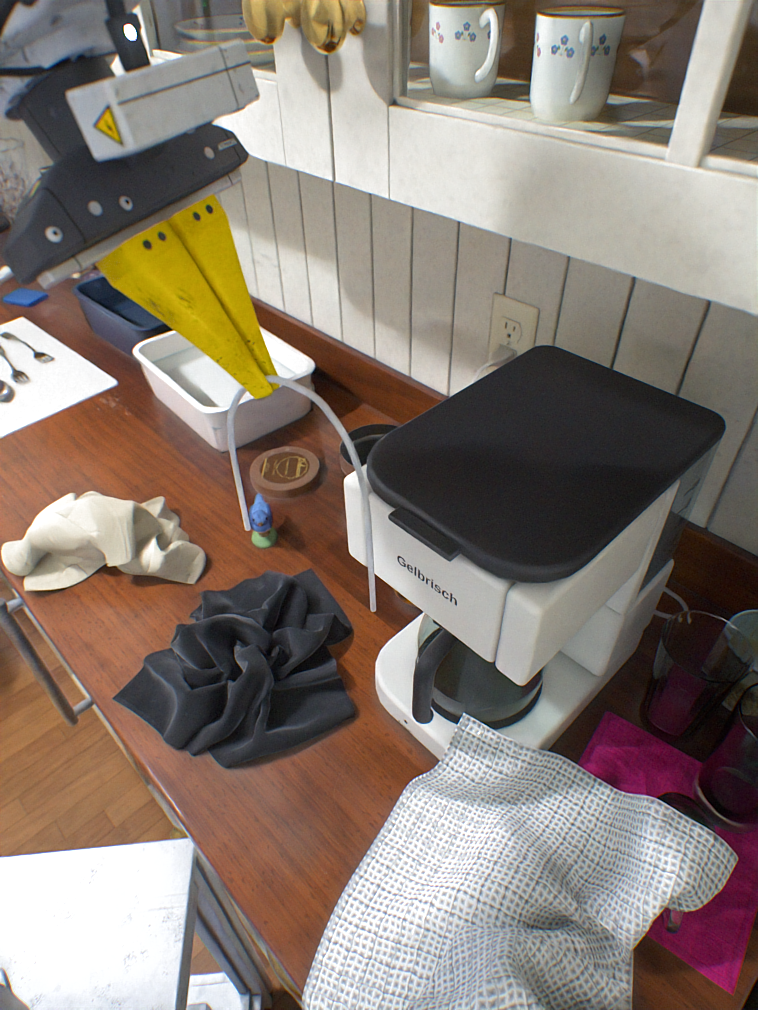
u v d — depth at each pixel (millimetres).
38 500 960
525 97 584
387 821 608
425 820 608
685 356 676
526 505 458
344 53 404
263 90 475
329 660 739
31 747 1639
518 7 621
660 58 555
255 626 740
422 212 842
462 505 459
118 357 1269
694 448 502
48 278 284
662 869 507
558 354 612
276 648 720
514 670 462
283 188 1026
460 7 537
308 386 1071
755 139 464
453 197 397
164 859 761
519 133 346
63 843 1466
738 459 689
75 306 1441
